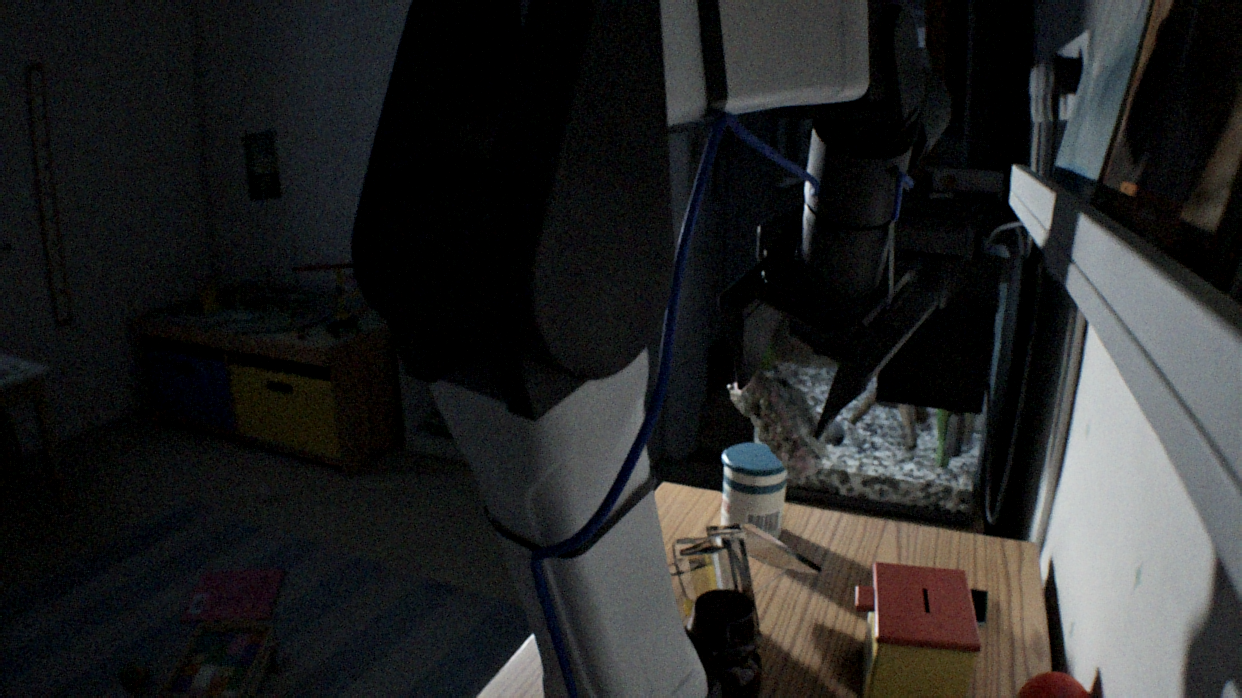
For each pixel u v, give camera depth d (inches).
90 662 65.00
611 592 11.77
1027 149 56.65
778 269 19.85
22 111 101.55
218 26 126.61
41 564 80.65
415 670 68.01
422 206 9.48
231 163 133.41
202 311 121.00
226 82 129.05
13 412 104.48
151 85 122.76
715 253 159.32
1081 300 10.89
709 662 21.64
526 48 8.54
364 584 81.15
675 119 10.59
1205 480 4.92
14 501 94.91
